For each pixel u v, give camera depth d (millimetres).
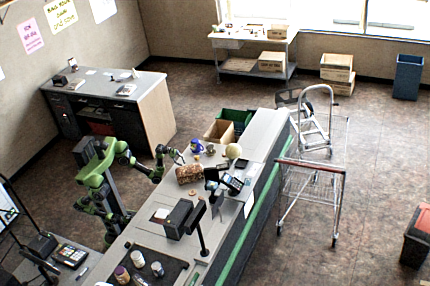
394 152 4441
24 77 4804
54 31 5112
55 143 5528
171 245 2738
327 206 3935
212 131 3851
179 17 6525
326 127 5001
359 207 3860
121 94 4484
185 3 6295
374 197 3935
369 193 3990
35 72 4957
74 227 4148
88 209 3234
